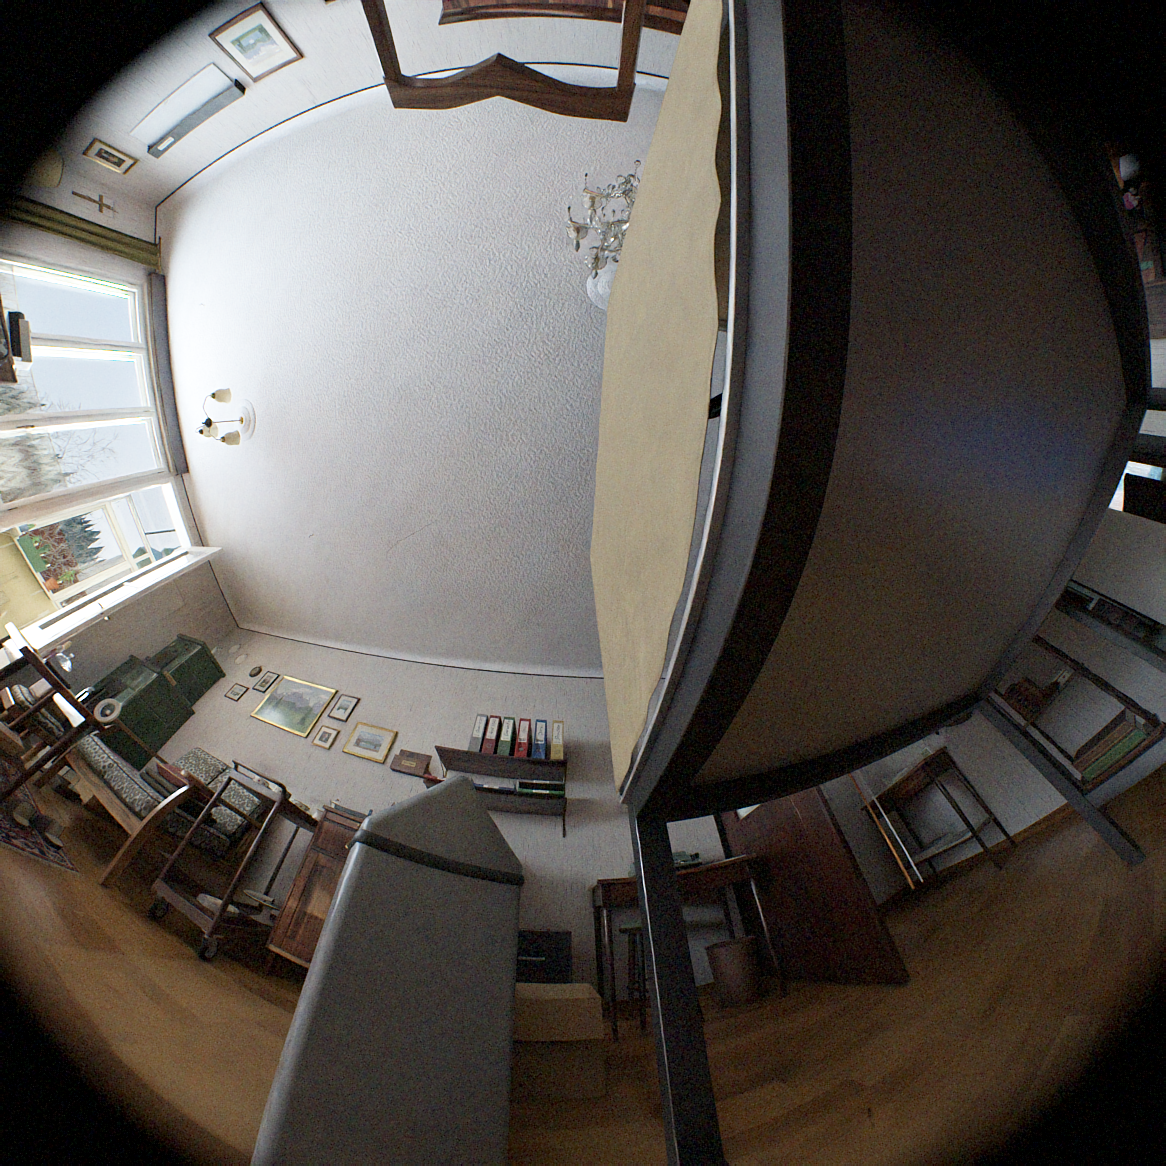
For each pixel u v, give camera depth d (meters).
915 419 0.144
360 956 0.172
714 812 0.397
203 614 1.789
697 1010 0.120
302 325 1.052
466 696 2.333
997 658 0.413
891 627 0.271
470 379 1.521
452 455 1.775
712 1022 0.340
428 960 0.223
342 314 1.096
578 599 2.374
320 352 1.209
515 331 1.376
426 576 2.220
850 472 0.177
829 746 0.424
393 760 1.608
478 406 1.622
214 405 1.137
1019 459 0.135
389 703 2.092
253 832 0.739
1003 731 0.357
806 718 0.349
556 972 0.592
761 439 0.142
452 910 0.324
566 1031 0.246
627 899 0.832
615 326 0.634
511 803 1.422
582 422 1.721
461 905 0.342
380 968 0.173
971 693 0.493
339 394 1.416
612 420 0.691
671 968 0.170
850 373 0.135
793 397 0.115
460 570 2.209
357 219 0.700
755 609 0.183
